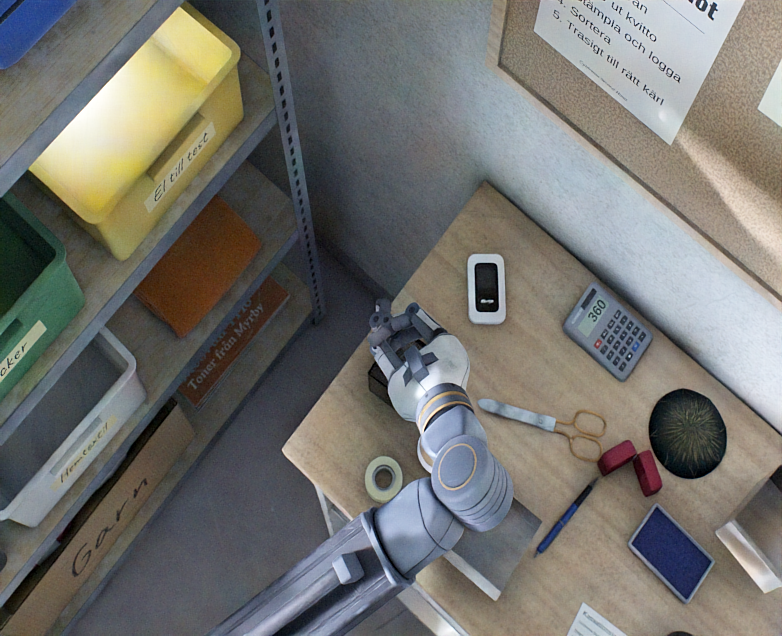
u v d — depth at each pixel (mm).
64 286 1519
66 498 1945
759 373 1552
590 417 1621
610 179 1472
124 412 1956
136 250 1649
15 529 1922
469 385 1628
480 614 1516
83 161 1688
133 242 1623
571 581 1538
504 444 1600
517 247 1708
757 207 1252
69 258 1639
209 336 2063
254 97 1749
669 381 1646
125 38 1281
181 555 2440
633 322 1660
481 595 1525
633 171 1390
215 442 2464
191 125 1559
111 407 1887
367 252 2477
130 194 1527
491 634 1508
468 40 1484
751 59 1084
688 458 1592
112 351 1935
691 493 1589
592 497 1580
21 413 1578
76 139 1700
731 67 1114
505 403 1621
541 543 1546
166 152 1543
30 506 1840
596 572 1544
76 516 2353
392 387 1148
